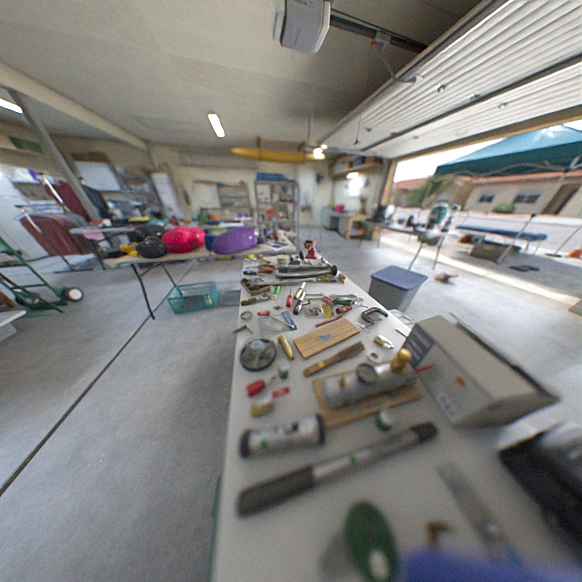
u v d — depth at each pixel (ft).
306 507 0.914
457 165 12.532
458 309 6.496
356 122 7.991
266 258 4.681
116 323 5.555
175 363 4.245
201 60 6.362
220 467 2.619
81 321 5.623
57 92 8.454
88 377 3.892
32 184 12.847
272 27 3.875
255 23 4.988
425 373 1.493
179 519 2.192
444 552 0.370
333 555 0.741
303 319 2.336
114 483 2.460
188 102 9.195
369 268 10.249
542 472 0.883
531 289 8.044
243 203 21.200
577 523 0.804
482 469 1.051
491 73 4.731
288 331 2.122
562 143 8.345
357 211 18.667
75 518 2.190
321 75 7.055
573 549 0.754
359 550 0.762
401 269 6.447
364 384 1.288
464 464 1.070
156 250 4.525
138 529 2.123
